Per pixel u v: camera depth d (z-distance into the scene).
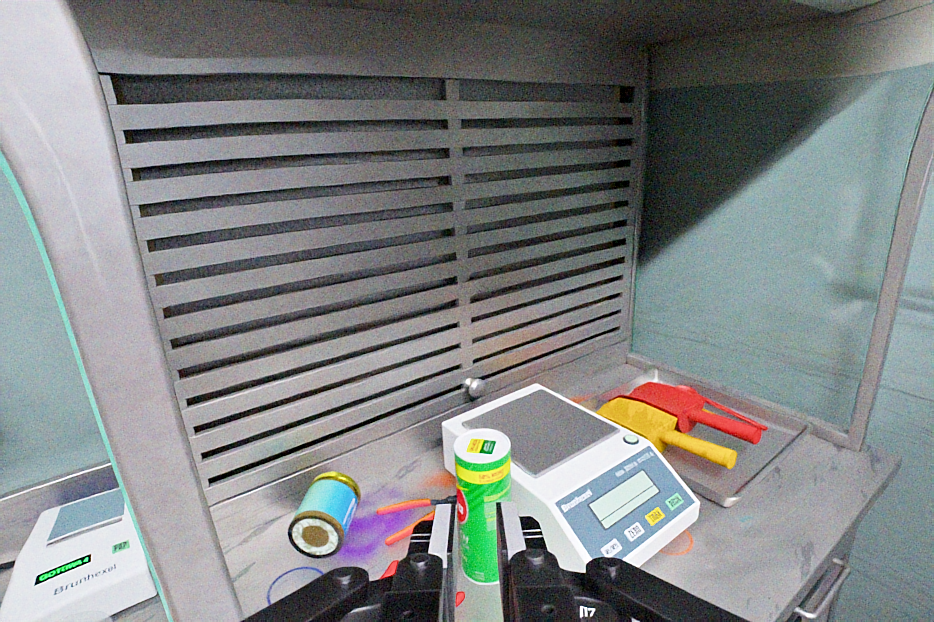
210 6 0.537
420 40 0.696
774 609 0.558
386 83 0.726
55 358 0.650
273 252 0.647
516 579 0.121
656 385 0.994
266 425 0.696
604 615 0.120
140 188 0.541
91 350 0.150
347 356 0.793
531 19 0.744
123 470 0.164
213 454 0.703
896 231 0.714
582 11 0.701
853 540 0.880
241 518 0.705
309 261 0.677
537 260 0.994
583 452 0.698
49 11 0.129
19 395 0.638
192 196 0.576
